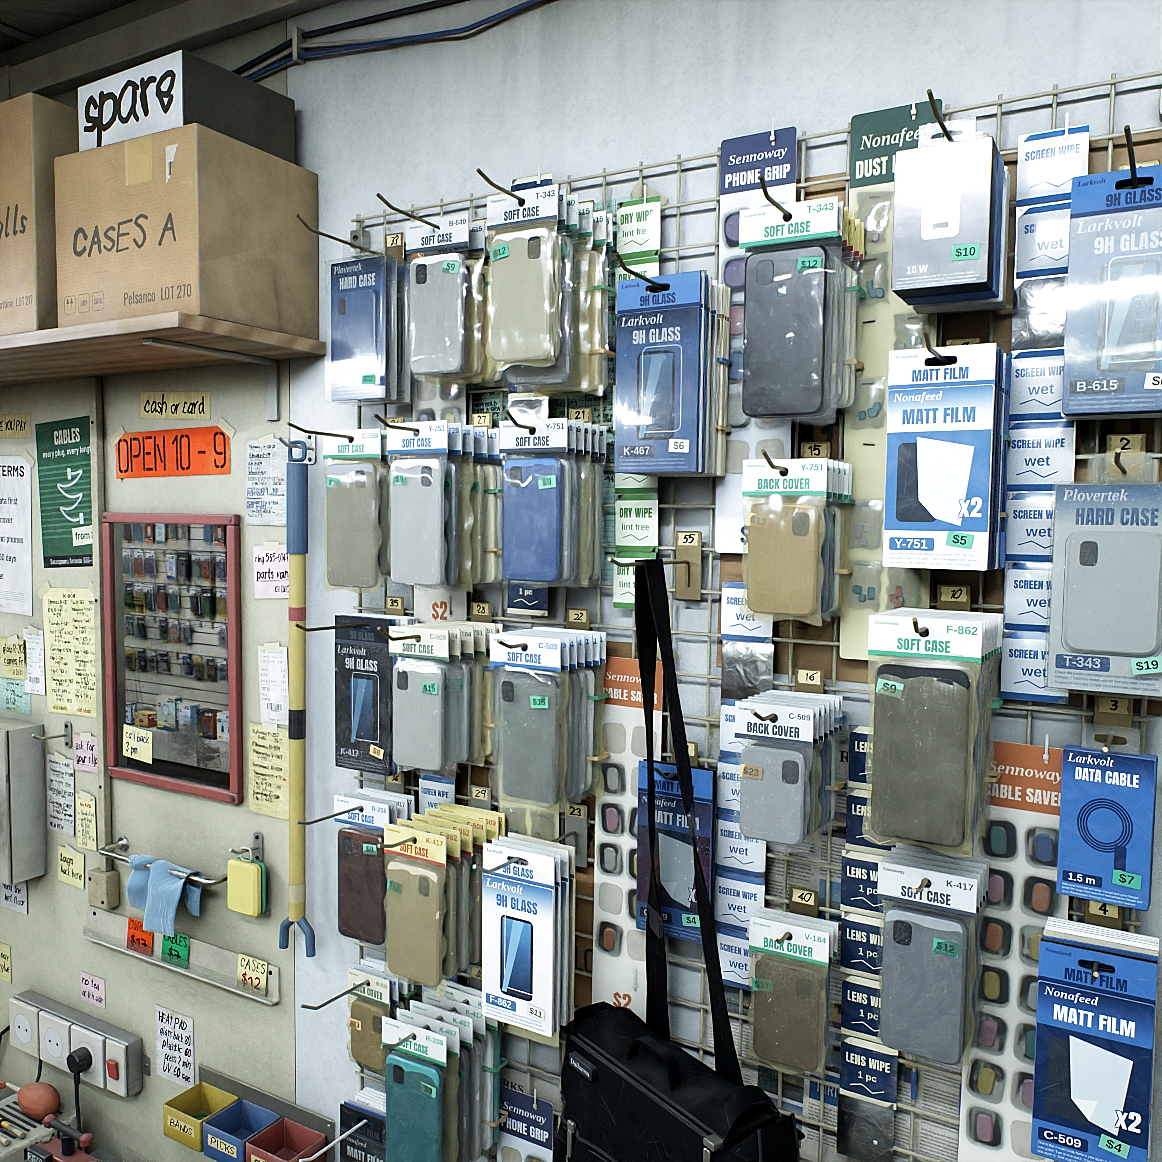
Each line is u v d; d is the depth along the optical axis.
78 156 1.270
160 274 1.212
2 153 1.323
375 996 1.272
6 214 1.326
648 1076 0.991
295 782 1.372
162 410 1.530
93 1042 1.644
